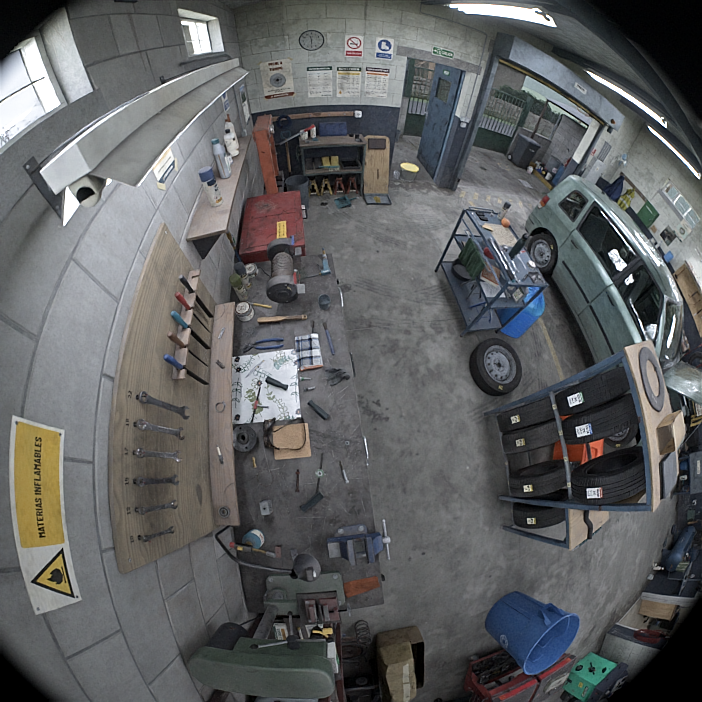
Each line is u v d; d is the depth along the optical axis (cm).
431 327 241.4
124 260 54.8
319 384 129.9
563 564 137.0
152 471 56.3
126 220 53.4
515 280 157.2
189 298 88.0
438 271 269.5
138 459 51.7
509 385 199.1
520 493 145.1
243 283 147.3
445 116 250.1
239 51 131.1
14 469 17.1
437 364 226.5
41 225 24.4
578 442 96.2
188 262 92.6
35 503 19.2
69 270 34.8
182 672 27.6
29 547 13.7
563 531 153.2
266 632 54.6
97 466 38.7
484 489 181.3
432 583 151.6
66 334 35.0
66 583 17.1
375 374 223.8
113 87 27.5
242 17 90.9
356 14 101.3
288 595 86.7
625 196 209.3
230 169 110.8
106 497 38.5
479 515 172.7
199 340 93.5
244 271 139.4
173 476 62.4
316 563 66.7
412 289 259.0
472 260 186.7
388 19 104.7
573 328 242.5
